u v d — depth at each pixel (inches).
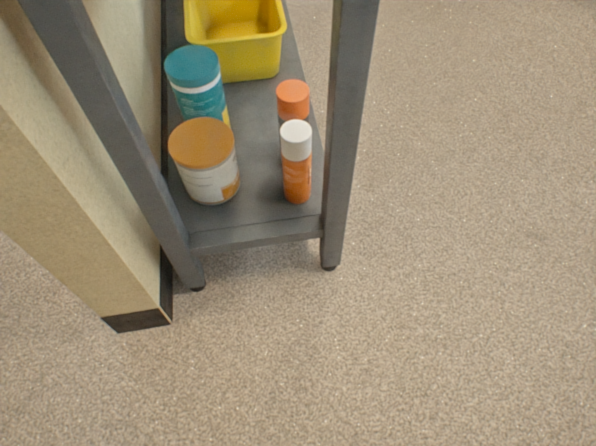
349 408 35.68
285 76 45.82
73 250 27.35
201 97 35.62
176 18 51.52
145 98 42.61
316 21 63.92
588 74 56.51
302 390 36.47
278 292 41.19
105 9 34.11
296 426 35.04
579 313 39.71
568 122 52.19
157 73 50.38
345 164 28.61
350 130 25.99
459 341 38.47
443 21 63.24
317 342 38.59
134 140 23.97
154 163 27.59
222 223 36.13
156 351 38.44
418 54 59.49
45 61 22.41
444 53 59.47
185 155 32.93
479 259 42.72
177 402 36.17
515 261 42.55
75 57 19.38
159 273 38.14
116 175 30.53
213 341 38.80
